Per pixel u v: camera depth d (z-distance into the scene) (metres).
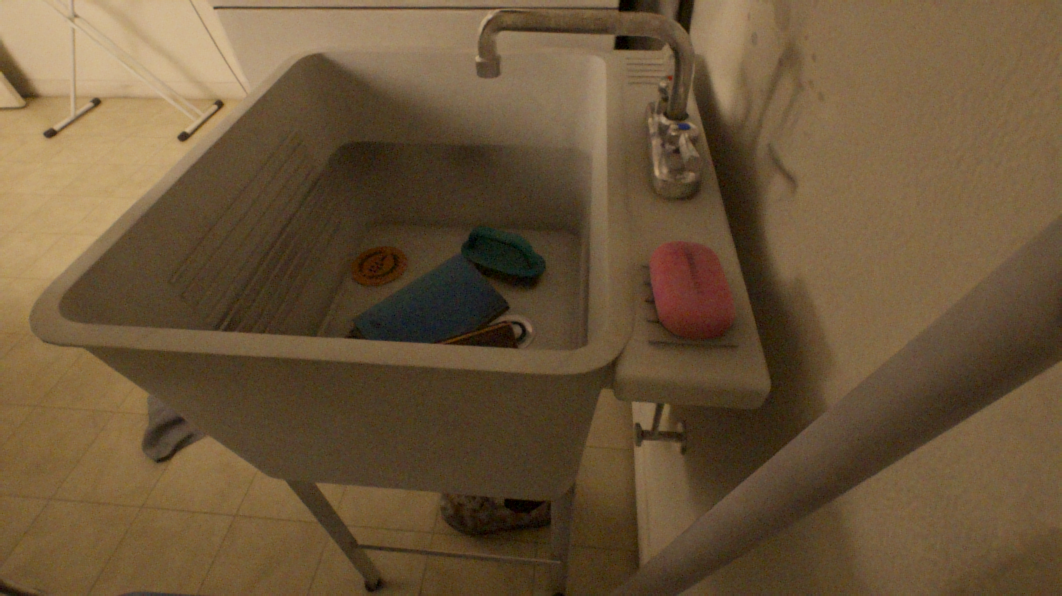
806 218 0.376
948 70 0.235
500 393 0.407
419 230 0.971
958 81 0.229
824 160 0.352
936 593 0.227
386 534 1.100
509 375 0.383
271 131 0.686
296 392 0.440
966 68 0.224
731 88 0.587
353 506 1.144
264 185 0.672
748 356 0.359
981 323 0.120
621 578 1.029
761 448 0.442
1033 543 0.181
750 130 0.513
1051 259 0.107
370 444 0.521
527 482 0.569
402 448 0.522
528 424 0.448
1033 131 0.189
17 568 1.073
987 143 0.211
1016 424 0.190
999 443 0.198
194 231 0.557
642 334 0.375
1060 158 0.178
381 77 0.783
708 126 0.688
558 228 0.949
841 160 0.329
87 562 1.078
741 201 0.530
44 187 2.067
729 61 0.601
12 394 1.376
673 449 0.815
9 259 1.763
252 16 0.836
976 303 0.122
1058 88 0.180
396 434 0.494
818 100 0.366
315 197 0.792
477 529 1.062
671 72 0.541
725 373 0.350
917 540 0.241
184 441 1.257
